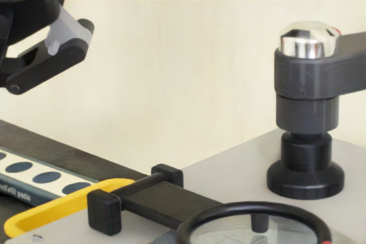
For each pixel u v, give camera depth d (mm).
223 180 406
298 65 368
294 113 376
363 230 356
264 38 596
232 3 607
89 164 738
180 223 338
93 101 740
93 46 722
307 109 374
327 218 367
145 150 710
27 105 809
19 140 793
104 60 717
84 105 750
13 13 486
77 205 624
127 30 688
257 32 599
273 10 584
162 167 380
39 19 488
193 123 664
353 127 564
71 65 507
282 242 364
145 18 671
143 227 364
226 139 645
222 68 630
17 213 655
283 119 381
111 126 732
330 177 386
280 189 387
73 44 497
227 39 619
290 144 385
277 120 386
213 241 366
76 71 745
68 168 732
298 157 385
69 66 507
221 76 632
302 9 567
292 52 369
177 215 343
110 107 726
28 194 666
